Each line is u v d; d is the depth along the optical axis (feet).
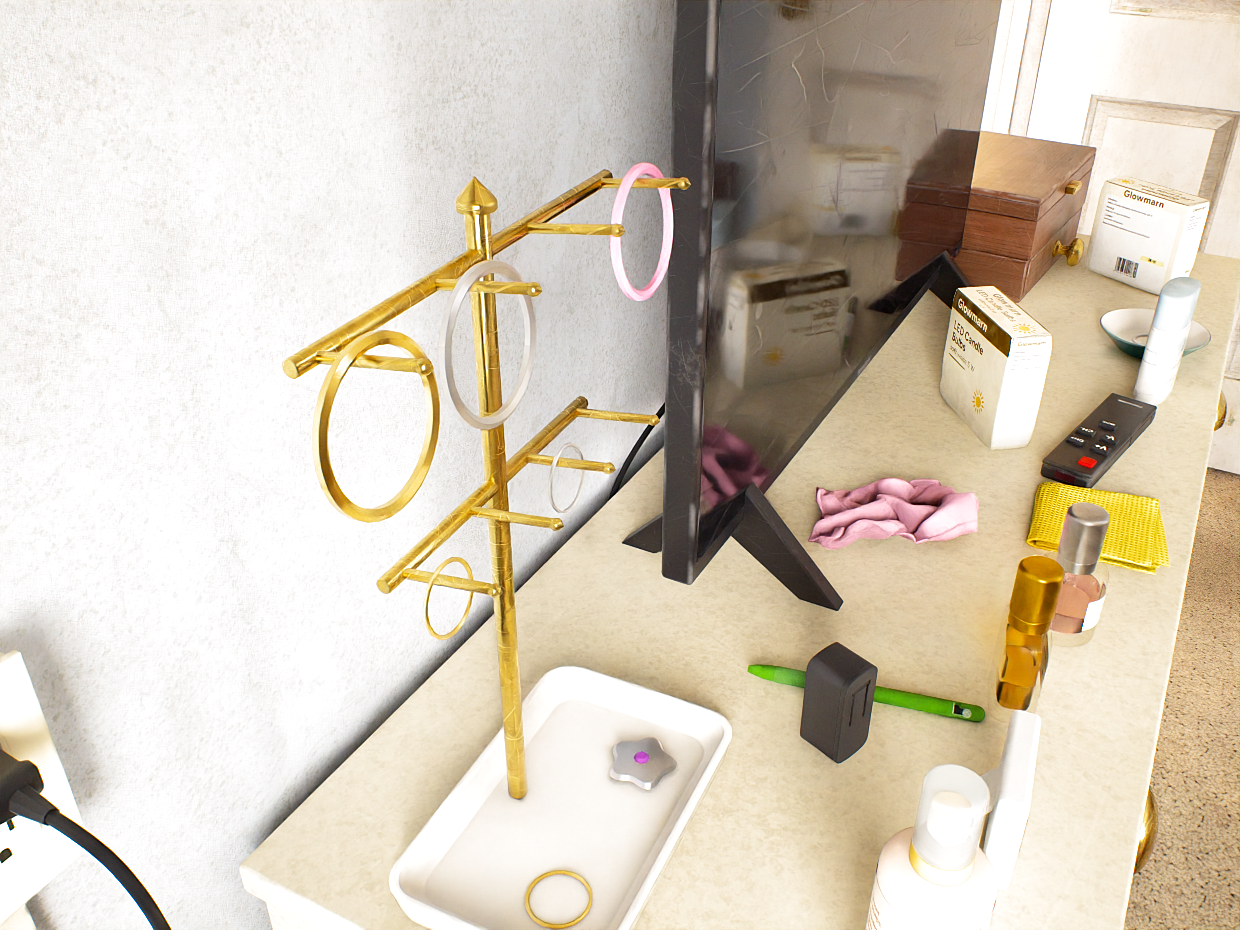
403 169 2.060
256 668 2.044
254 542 1.955
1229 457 8.332
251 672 2.035
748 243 2.233
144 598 1.763
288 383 1.931
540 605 2.677
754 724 2.338
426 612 1.505
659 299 3.205
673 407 2.249
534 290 1.407
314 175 1.861
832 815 2.132
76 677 1.683
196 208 1.662
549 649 2.540
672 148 1.986
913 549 2.876
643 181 1.816
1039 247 4.231
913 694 2.366
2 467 1.485
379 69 1.936
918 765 2.241
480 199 1.516
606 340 2.971
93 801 1.775
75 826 1.341
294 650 2.129
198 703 1.932
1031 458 3.266
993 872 1.499
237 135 1.696
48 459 1.545
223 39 1.629
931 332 4.020
